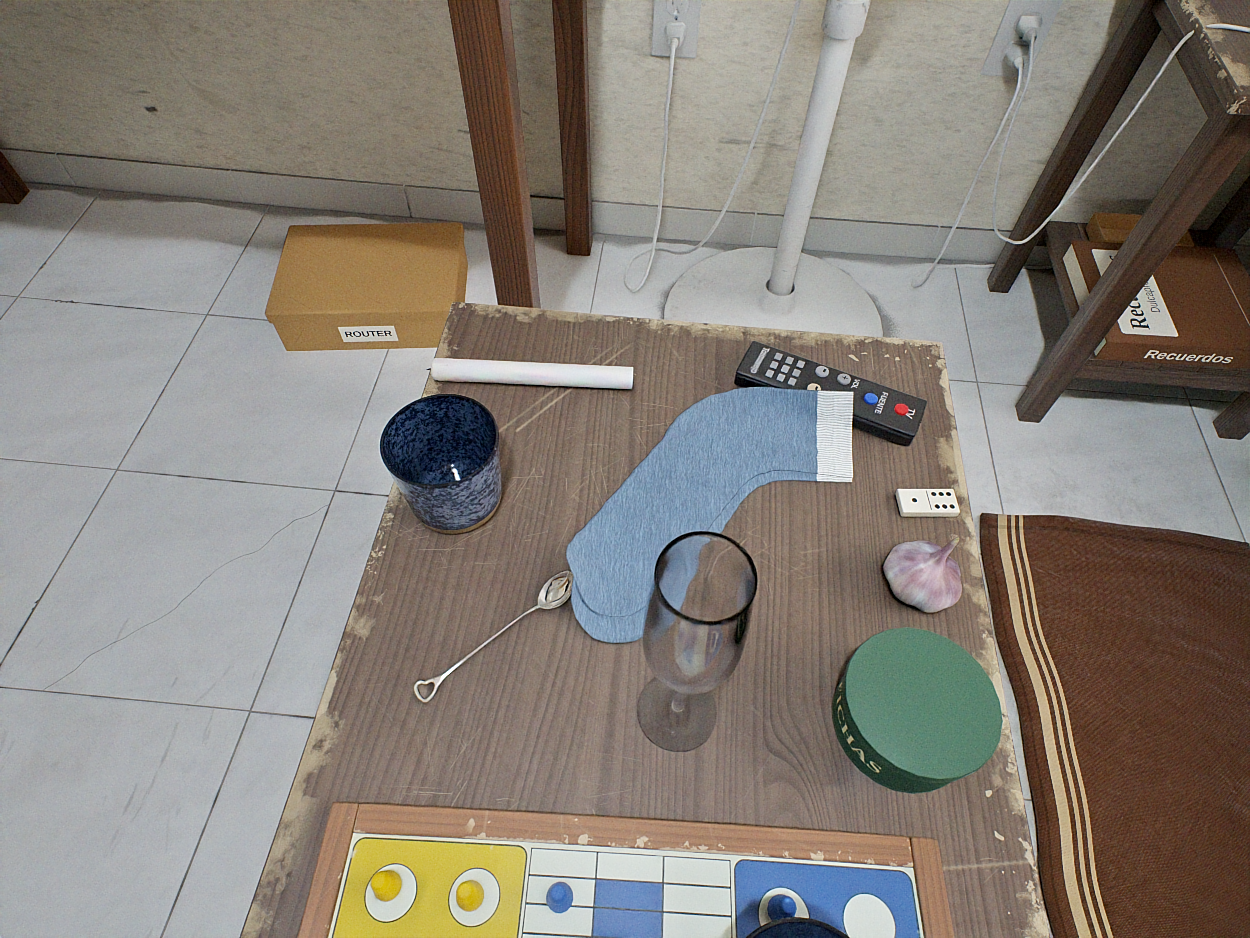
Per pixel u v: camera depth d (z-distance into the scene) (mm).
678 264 1470
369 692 577
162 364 1311
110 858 895
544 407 732
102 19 1293
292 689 1004
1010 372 1326
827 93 1019
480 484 602
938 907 491
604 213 1477
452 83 1310
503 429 717
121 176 1533
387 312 1265
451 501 600
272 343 1342
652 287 1434
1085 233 1314
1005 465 1217
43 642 1037
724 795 540
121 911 866
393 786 541
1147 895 882
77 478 1182
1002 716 574
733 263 1437
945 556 589
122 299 1395
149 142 1472
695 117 1312
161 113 1420
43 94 1418
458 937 481
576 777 545
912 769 501
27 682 1007
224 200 1552
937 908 491
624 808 534
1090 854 900
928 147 1314
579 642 601
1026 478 1203
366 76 1317
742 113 1298
